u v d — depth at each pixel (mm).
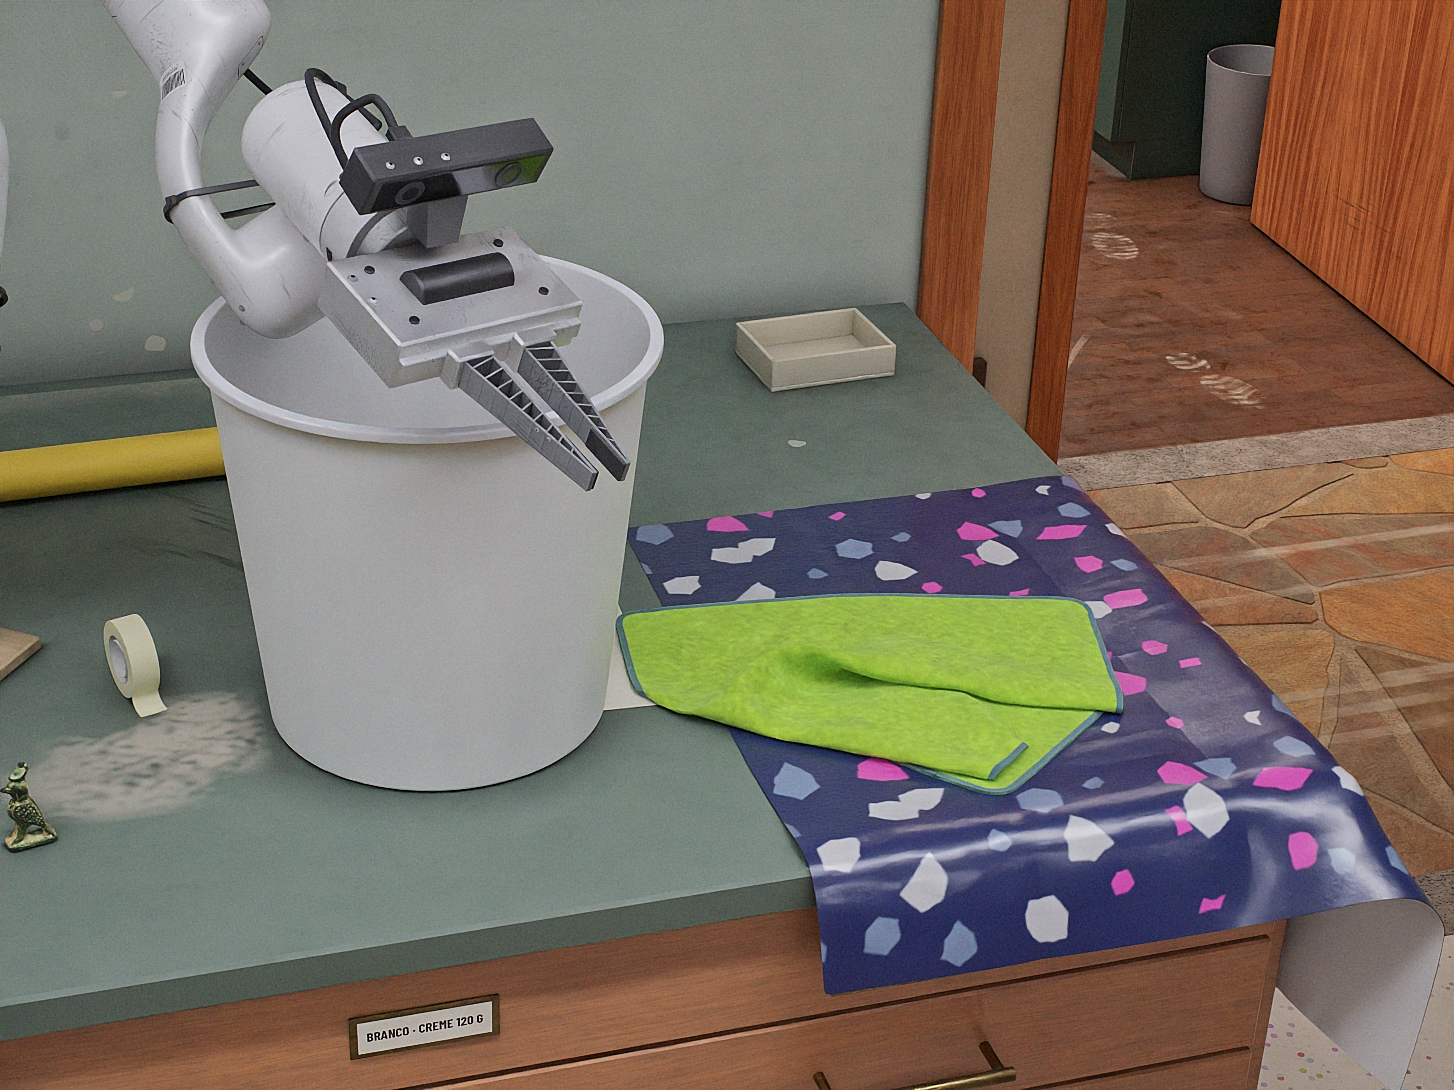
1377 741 3413
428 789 1582
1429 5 4427
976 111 2277
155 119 2061
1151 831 1583
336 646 1530
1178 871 1584
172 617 1771
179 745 1624
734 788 1602
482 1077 1540
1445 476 4158
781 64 2209
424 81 2116
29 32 1996
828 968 1527
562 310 1402
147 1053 1450
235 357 1600
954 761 1614
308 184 1420
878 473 2014
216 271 1496
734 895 1513
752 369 2182
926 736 1642
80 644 1734
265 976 1434
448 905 1481
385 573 1486
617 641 1760
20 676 1694
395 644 1516
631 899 1493
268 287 1487
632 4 2140
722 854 1536
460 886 1498
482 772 1582
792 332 2228
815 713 1675
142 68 2038
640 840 1547
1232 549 3900
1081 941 1570
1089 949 1572
